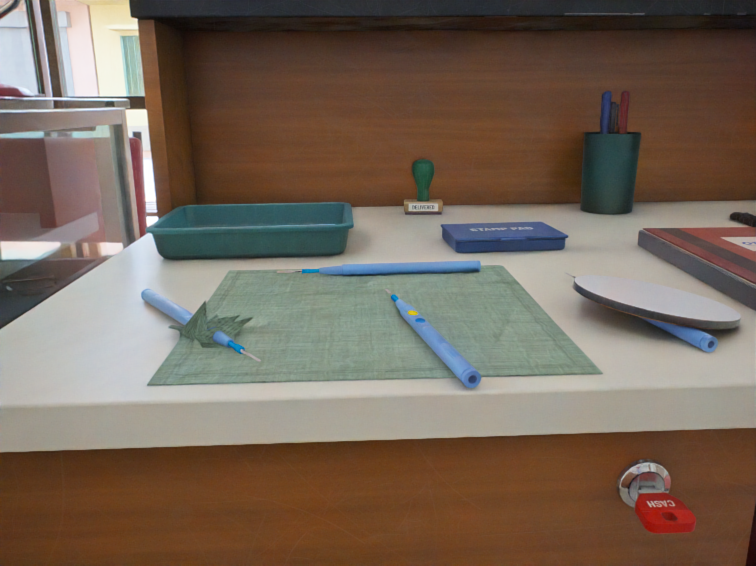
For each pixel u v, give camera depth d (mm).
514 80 836
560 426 318
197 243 571
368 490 341
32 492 332
